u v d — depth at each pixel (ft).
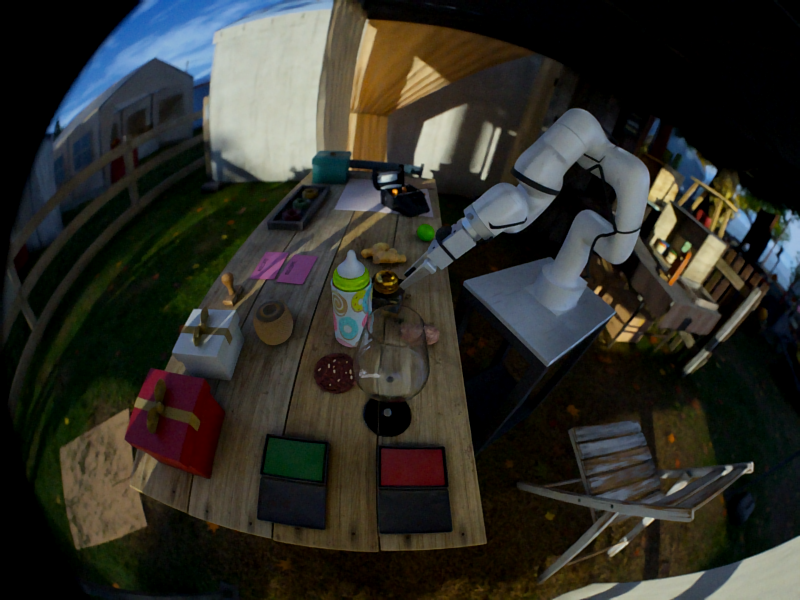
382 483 1.267
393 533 1.119
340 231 2.764
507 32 4.682
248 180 8.476
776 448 5.571
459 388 1.832
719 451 5.027
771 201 10.544
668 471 2.690
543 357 2.099
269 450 1.190
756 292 4.309
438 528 1.203
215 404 1.151
